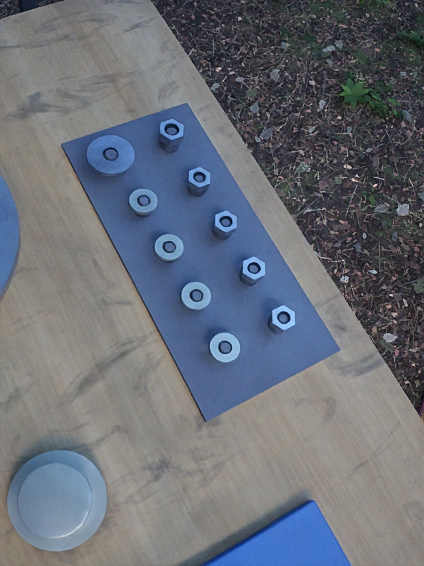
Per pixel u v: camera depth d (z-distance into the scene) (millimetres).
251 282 411
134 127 462
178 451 371
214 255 427
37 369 378
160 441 372
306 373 406
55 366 380
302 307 422
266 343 406
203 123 480
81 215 427
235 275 424
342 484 379
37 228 418
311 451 385
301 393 400
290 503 369
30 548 334
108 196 433
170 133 445
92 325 395
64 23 501
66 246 416
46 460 344
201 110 485
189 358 393
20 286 398
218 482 367
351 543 365
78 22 504
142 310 405
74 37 496
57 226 421
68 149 444
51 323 391
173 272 417
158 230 428
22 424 362
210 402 383
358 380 410
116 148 435
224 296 415
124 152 435
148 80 489
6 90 462
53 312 395
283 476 375
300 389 401
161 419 377
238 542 353
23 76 470
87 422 369
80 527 332
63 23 501
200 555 348
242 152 474
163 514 355
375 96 1529
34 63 477
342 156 1447
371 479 384
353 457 388
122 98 477
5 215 377
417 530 374
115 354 390
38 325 389
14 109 456
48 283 402
